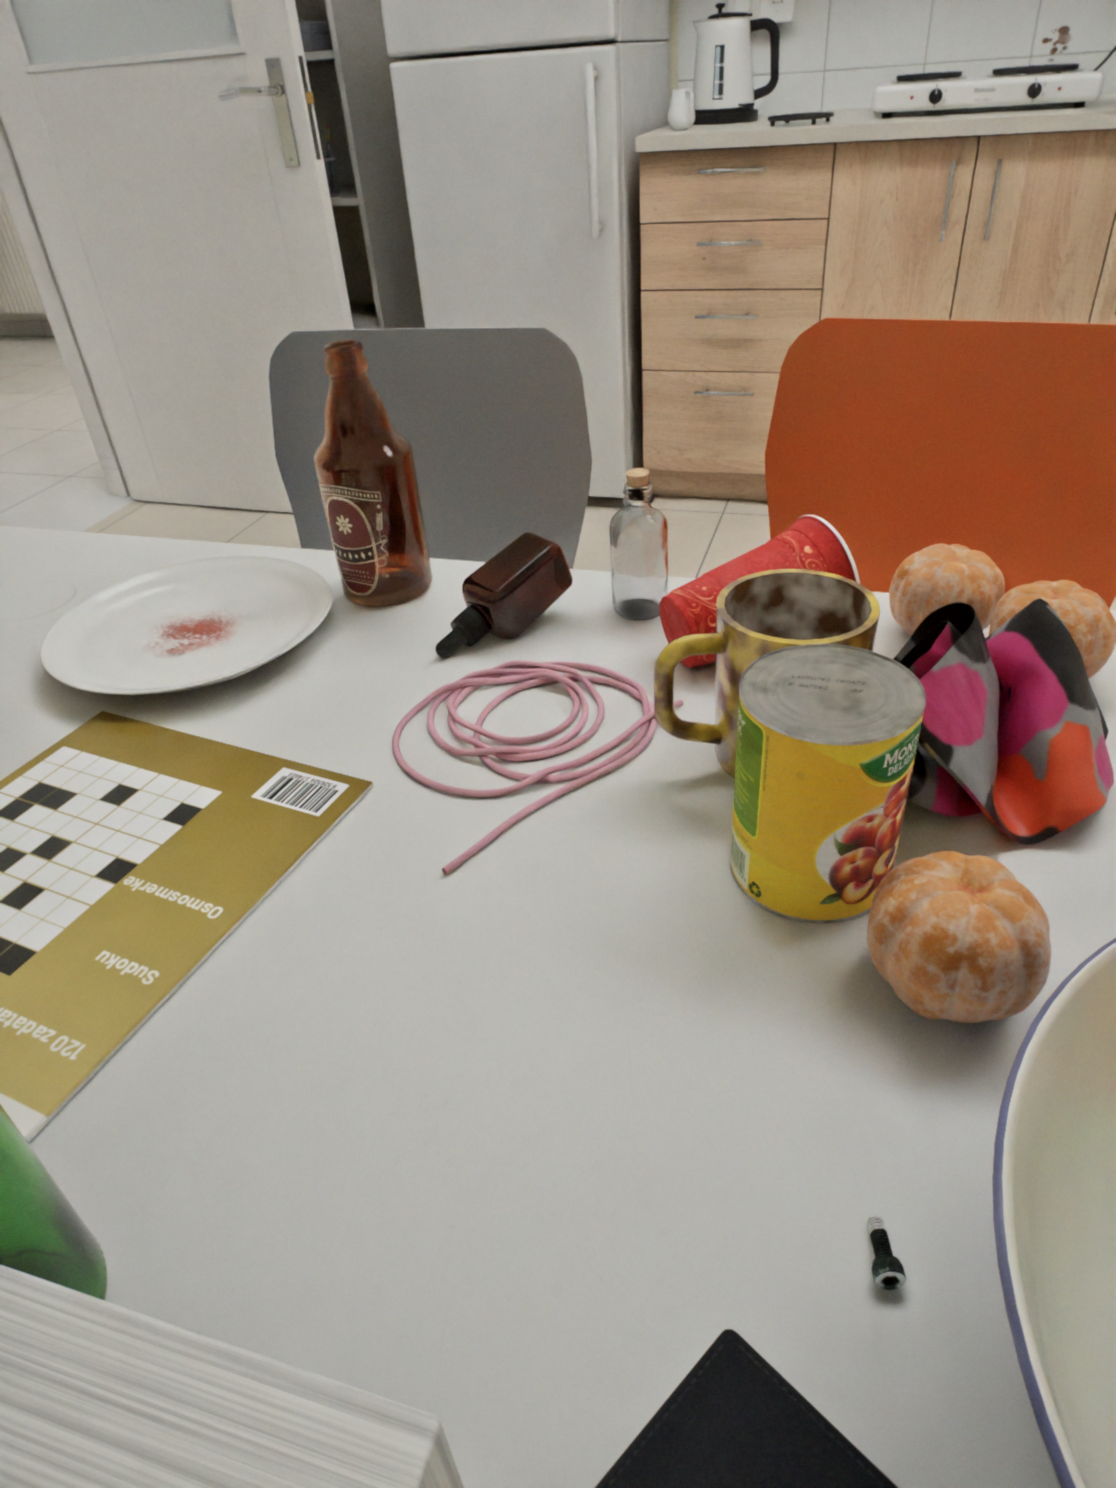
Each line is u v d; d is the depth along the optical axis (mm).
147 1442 168
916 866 374
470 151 2264
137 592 722
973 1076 359
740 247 2278
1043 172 2027
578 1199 330
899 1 2364
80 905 460
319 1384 174
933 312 2239
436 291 2481
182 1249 324
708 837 477
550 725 566
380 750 557
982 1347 285
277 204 2302
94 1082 381
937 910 354
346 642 666
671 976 407
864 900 423
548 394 1054
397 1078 374
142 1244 327
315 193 2256
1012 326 918
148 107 2269
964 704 449
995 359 936
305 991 413
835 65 2474
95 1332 184
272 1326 302
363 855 482
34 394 4195
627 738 551
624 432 2563
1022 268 2137
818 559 582
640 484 617
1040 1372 196
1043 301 2161
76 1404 174
